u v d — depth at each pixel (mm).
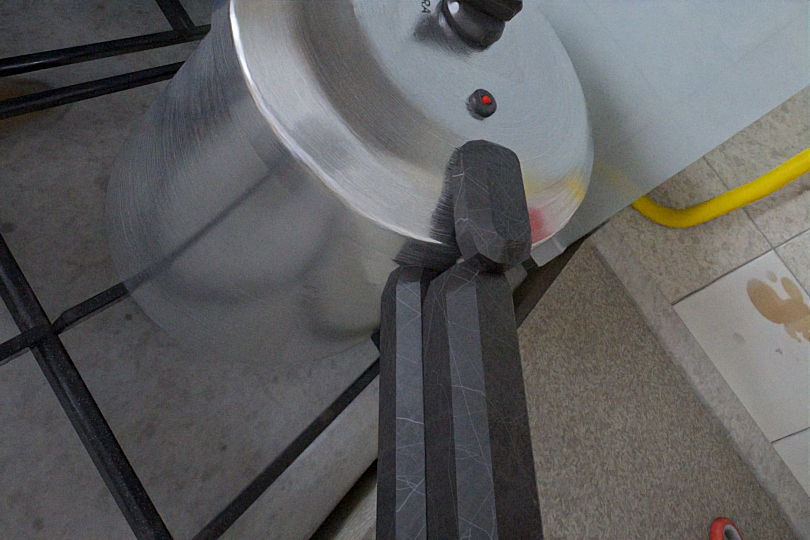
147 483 276
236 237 248
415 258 235
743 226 498
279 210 237
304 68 225
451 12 300
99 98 361
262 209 239
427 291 229
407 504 192
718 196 478
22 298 263
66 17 377
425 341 214
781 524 501
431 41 281
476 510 174
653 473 433
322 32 238
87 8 390
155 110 290
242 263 253
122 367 294
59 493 253
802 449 505
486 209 228
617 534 380
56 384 257
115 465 253
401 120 239
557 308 464
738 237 501
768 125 478
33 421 261
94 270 309
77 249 309
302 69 225
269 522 294
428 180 235
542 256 490
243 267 254
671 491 435
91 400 260
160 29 418
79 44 372
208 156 246
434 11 298
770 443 515
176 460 288
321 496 316
